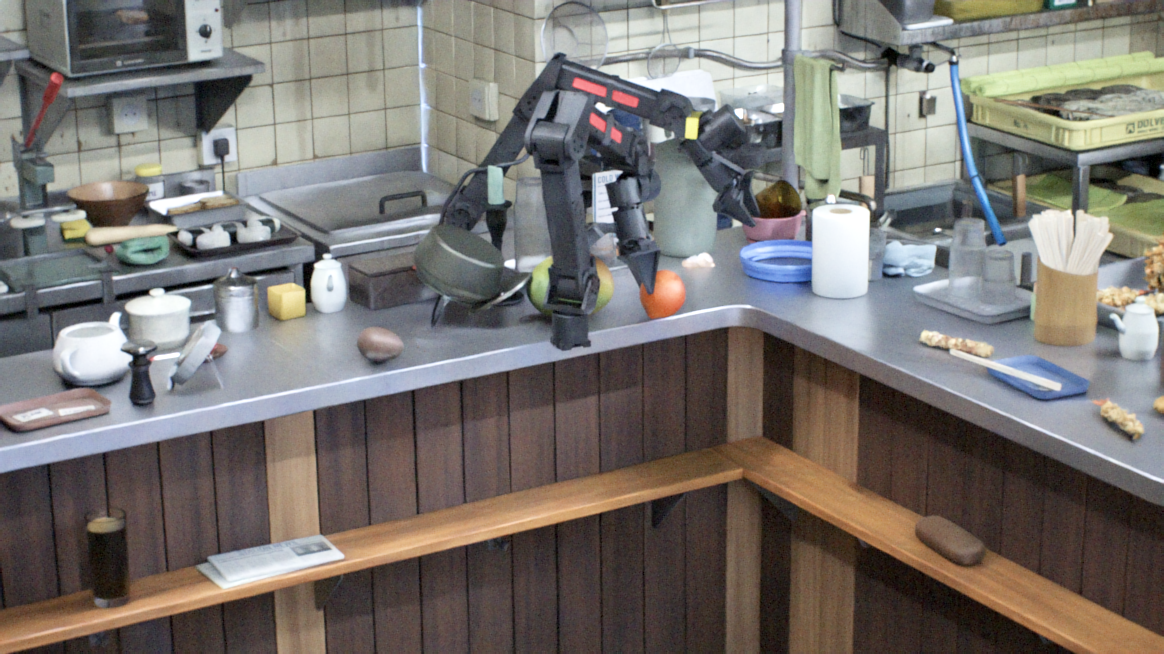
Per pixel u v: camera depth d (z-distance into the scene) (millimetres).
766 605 4619
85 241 5268
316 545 4012
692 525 4504
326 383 3864
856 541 4323
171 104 5627
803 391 4386
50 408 3756
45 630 3725
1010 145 5976
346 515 4098
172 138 5651
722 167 4357
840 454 4318
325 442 4040
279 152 5806
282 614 4083
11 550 3788
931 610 4160
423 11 5881
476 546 4257
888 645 4287
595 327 4131
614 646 4478
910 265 4405
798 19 4631
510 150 4388
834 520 4150
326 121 5850
